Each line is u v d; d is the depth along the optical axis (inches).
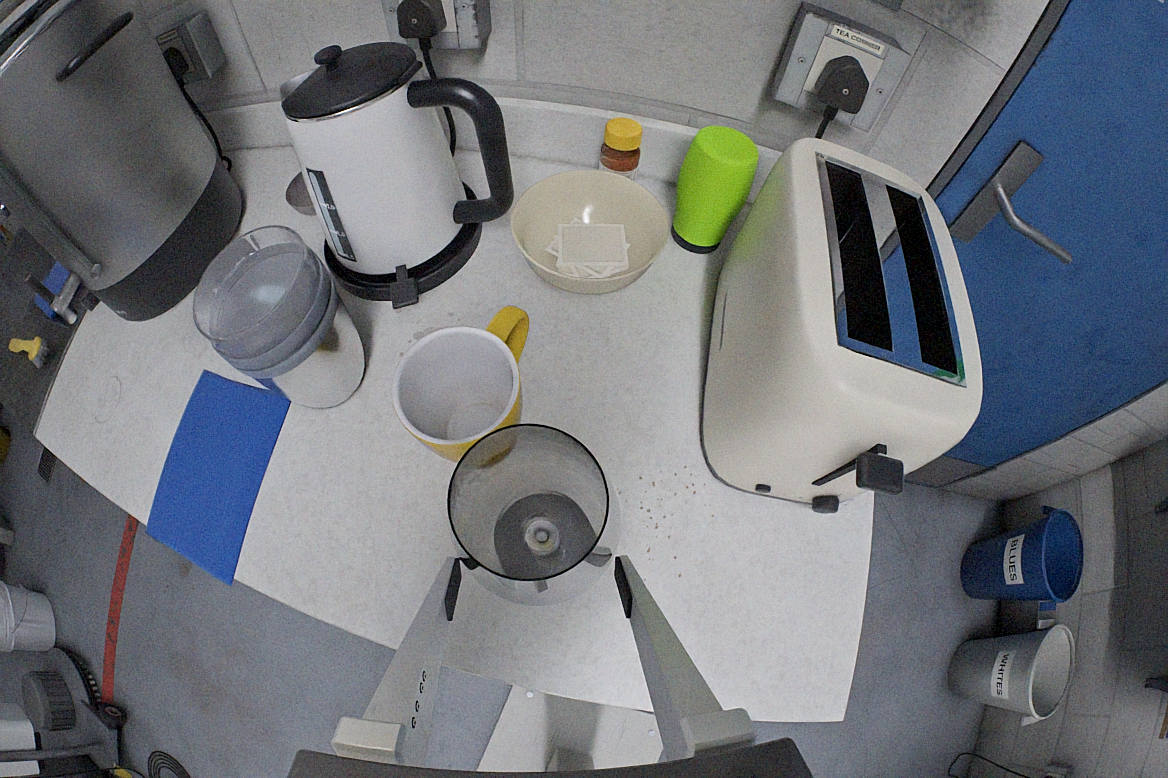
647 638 5.86
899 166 16.53
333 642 42.71
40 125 5.69
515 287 18.21
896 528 50.49
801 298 9.72
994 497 50.72
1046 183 13.02
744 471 13.67
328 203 13.49
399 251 15.91
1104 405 24.45
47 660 29.44
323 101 10.27
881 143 15.86
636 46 15.19
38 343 14.70
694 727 3.97
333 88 10.41
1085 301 17.36
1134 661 18.78
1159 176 7.73
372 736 3.57
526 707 41.47
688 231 18.30
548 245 18.51
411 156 13.19
